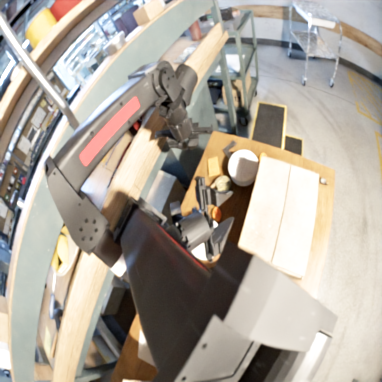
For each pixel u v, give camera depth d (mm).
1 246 407
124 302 1106
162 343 62
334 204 976
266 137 866
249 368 69
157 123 519
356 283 689
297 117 1376
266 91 1640
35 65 132
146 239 133
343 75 1335
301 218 334
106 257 251
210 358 52
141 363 409
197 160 1211
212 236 361
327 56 1065
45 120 1924
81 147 175
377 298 530
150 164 534
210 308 51
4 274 1067
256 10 1650
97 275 421
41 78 150
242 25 835
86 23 282
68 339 324
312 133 1256
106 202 417
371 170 881
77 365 379
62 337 302
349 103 1183
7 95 121
